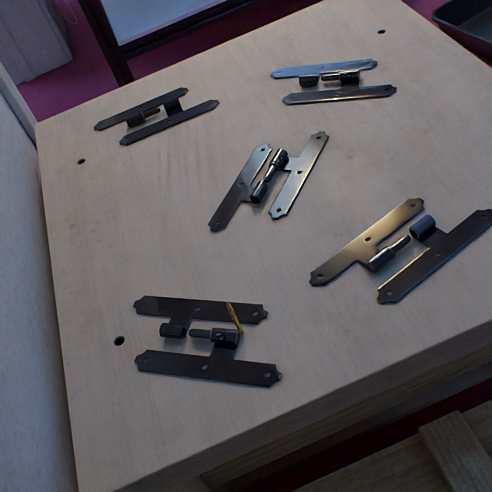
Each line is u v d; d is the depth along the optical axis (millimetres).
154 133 894
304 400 548
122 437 573
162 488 561
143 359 623
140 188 818
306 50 937
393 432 958
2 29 1979
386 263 618
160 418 575
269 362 584
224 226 721
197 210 758
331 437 810
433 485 606
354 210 687
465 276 590
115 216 792
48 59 2095
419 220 633
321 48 929
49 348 726
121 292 698
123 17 1675
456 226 630
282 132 817
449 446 609
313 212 702
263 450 633
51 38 2055
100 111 979
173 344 629
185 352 619
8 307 657
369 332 577
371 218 672
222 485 726
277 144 803
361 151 750
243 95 901
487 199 647
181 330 622
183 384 594
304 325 602
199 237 725
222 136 847
